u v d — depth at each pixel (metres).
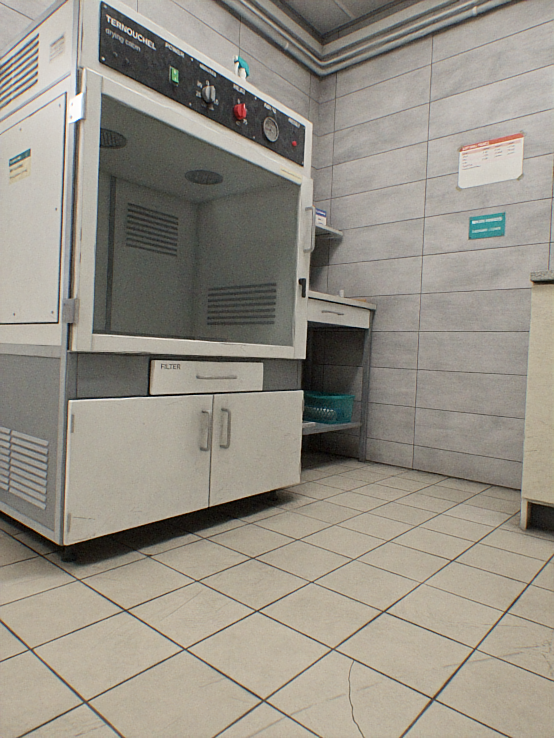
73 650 0.948
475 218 2.451
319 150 3.078
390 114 2.765
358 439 2.865
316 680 0.890
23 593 1.156
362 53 2.889
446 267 2.545
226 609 1.123
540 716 0.823
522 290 2.309
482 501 2.091
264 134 1.746
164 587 1.215
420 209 2.642
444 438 2.538
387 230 2.766
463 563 1.437
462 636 1.054
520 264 2.317
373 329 2.813
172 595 1.177
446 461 2.529
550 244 2.237
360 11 2.848
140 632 1.018
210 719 0.785
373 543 1.563
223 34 2.470
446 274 2.545
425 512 1.906
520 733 0.783
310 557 1.433
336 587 1.253
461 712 0.825
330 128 3.027
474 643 1.029
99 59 1.277
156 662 0.922
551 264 2.233
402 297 2.701
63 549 1.416
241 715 0.796
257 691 0.855
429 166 2.613
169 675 0.887
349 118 2.940
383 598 1.206
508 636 1.061
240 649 0.974
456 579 1.329
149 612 1.096
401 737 0.764
